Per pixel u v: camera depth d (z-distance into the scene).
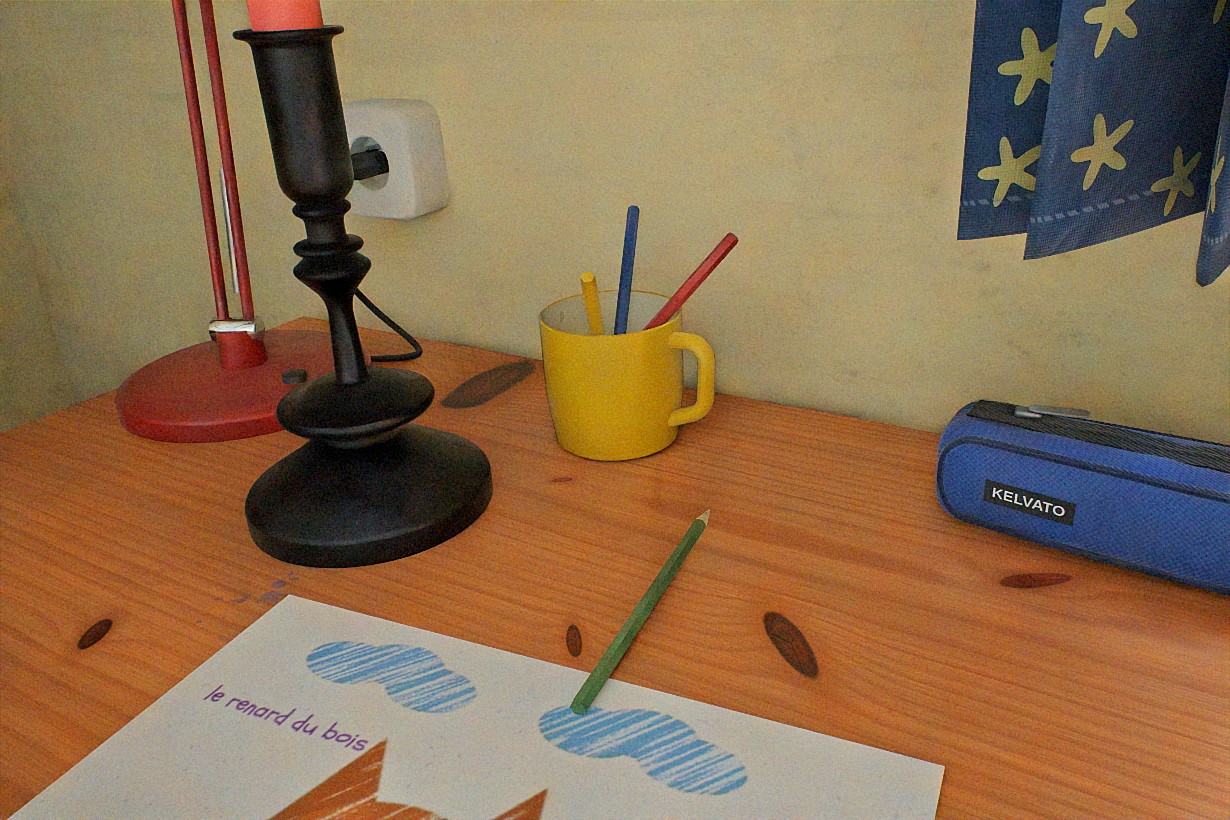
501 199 0.723
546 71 0.662
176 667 0.423
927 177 0.556
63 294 1.096
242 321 0.680
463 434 0.619
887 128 0.558
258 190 0.861
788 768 0.350
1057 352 0.554
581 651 0.417
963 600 0.435
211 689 0.408
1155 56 0.382
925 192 0.560
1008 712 0.371
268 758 0.370
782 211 0.609
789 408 0.629
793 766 0.351
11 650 0.441
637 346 0.541
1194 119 0.414
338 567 0.485
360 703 0.395
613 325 0.619
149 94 0.890
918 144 0.552
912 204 0.566
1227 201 0.339
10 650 0.442
